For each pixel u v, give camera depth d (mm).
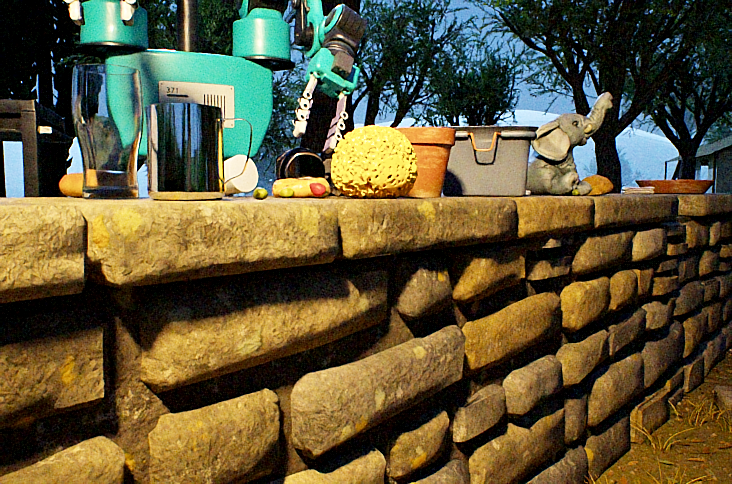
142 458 644
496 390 1192
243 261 664
